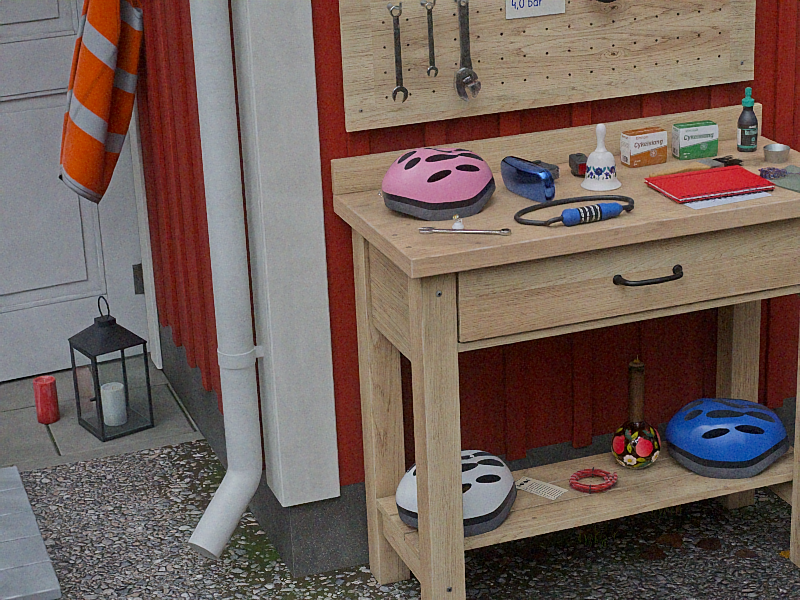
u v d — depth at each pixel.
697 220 3.253
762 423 3.653
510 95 3.517
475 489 3.448
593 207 3.218
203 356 4.244
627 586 3.658
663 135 3.564
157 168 4.435
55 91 4.682
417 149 3.310
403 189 3.264
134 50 4.378
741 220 3.287
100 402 4.430
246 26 3.335
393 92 3.382
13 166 4.698
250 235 3.566
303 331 3.555
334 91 3.433
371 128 3.436
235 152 3.439
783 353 3.993
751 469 3.642
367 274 3.466
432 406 3.229
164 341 4.818
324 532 3.742
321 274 3.529
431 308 3.164
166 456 4.370
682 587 3.643
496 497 3.474
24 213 4.751
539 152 3.591
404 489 3.461
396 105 3.438
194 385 4.497
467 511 3.440
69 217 4.809
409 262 3.085
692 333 3.905
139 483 4.229
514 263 3.188
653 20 3.575
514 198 3.394
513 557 3.799
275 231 3.465
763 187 3.360
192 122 4.011
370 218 3.310
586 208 3.213
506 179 3.428
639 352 3.867
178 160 4.233
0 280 4.778
